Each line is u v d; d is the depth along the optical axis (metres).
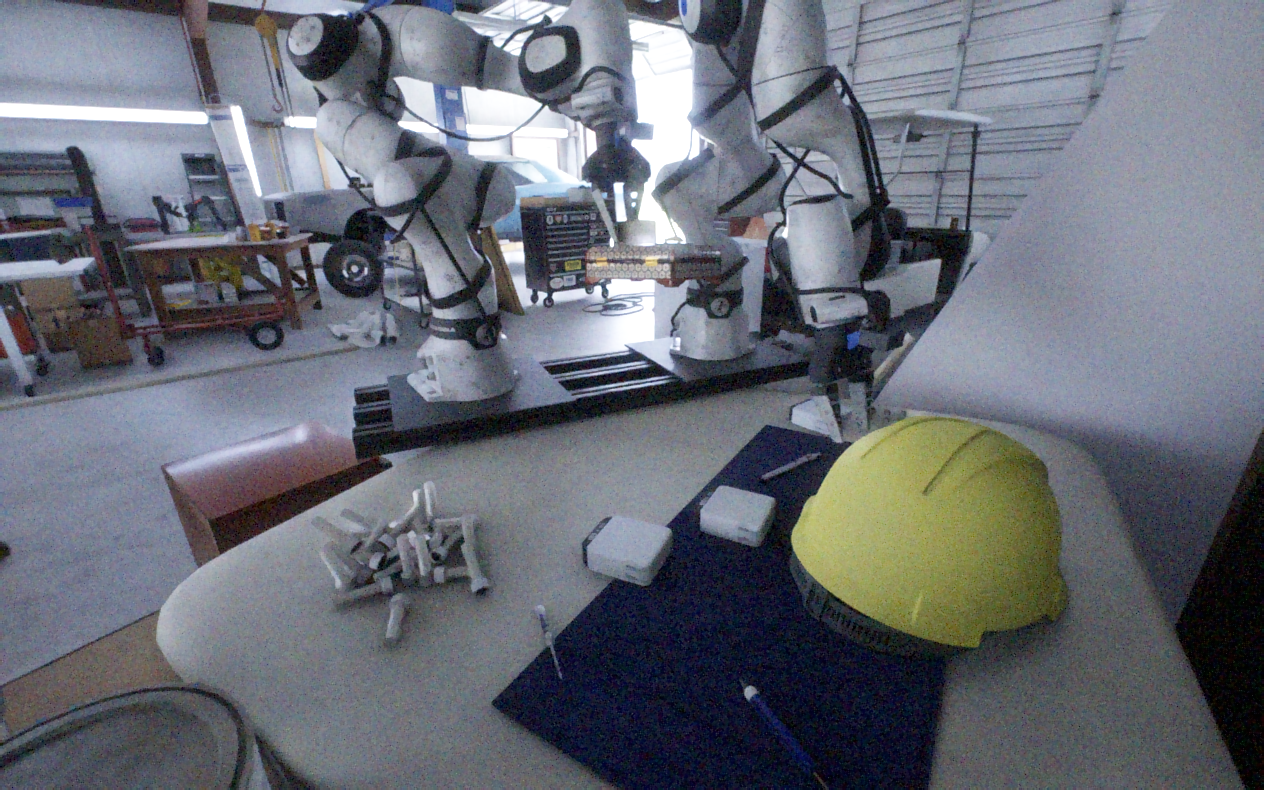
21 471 2.616
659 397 1.045
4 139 6.856
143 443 2.883
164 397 3.533
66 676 0.573
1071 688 0.446
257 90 8.202
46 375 4.024
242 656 0.505
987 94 5.485
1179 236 0.908
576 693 0.449
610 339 4.637
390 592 0.573
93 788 0.275
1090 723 0.417
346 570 0.616
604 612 0.534
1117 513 0.676
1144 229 0.939
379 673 0.482
